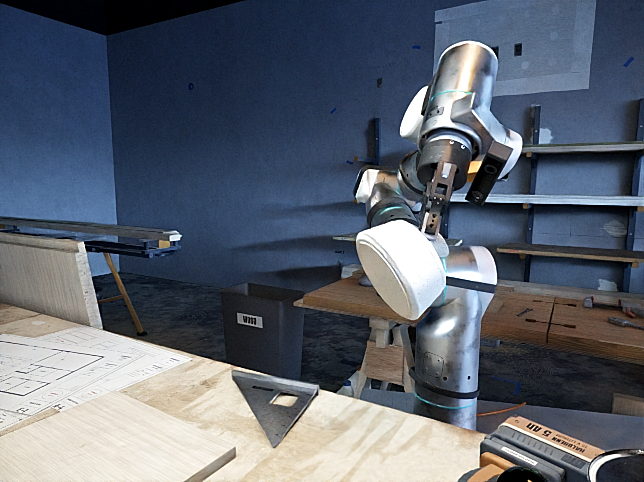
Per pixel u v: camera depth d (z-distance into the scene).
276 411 0.740
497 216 3.890
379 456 0.634
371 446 0.658
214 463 0.595
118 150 6.334
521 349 3.589
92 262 6.248
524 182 3.752
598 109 3.435
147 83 5.887
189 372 0.910
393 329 1.940
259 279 5.308
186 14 5.414
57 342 1.073
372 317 1.888
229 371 0.916
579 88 3.481
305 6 4.595
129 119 6.144
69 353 1.005
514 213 3.818
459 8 3.854
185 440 0.640
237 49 5.090
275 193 5.050
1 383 0.854
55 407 0.765
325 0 4.476
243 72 5.084
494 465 0.529
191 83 5.534
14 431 0.662
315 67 4.617
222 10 5.135
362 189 1.151
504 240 3.883
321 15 4.516
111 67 6.210
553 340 1.533
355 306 1.906
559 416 1.053
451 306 0.843
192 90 5.504
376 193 1.111
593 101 3.445
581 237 3.588
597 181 3.491
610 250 3.375
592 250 3.372
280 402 0.788
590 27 3.401
